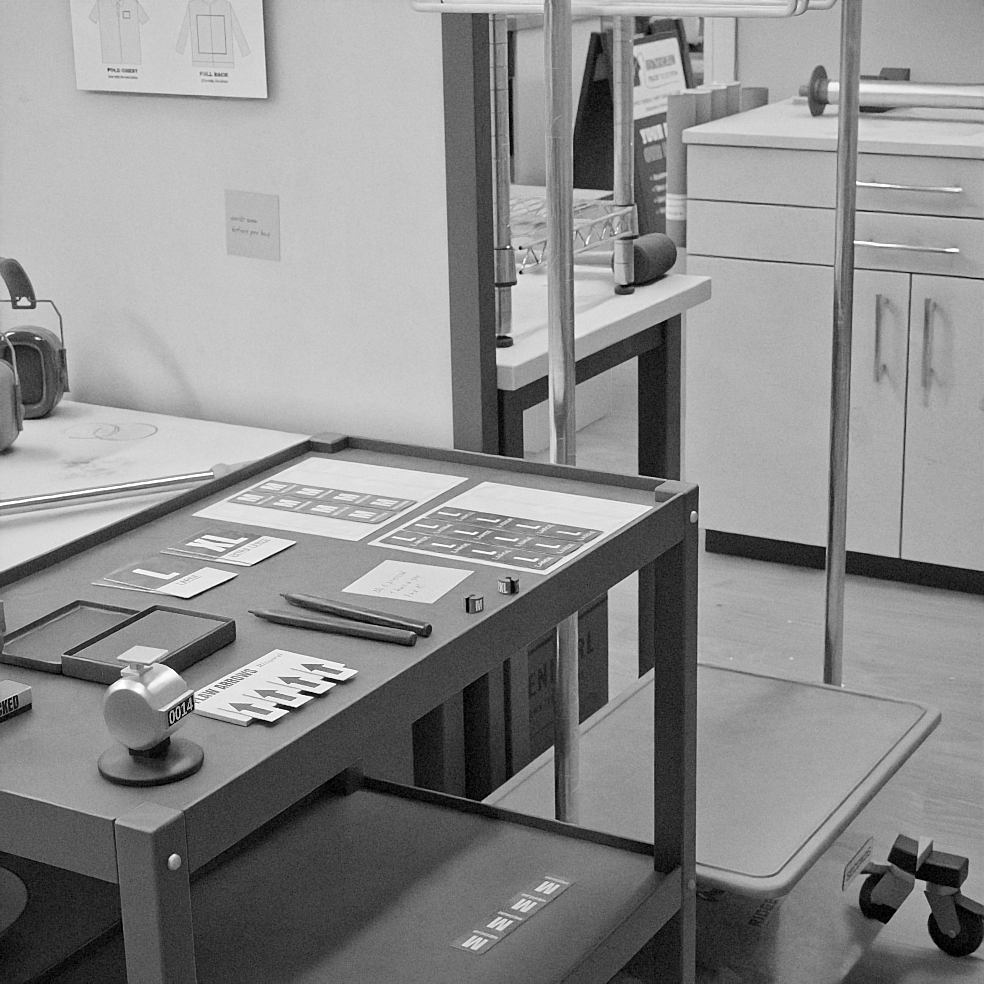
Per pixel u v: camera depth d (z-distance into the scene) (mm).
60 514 2171
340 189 2346
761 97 4381
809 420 4060
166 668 1275
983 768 3295
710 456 4192
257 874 1887
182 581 1599
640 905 1792
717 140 3991
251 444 2409
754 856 2183
